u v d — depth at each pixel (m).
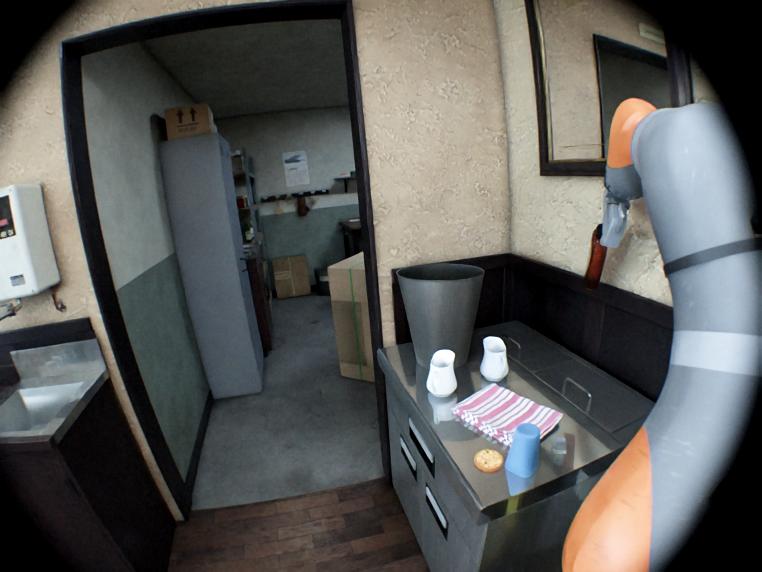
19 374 1.072
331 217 4.688
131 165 1.530
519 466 0.652
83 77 1.030
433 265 1.185
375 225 1.270
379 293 1.345
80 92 0.990
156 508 1.275
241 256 2.571
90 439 0.957
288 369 2.860
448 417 0.877
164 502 1.368
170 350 1.808
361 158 1.200
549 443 0.728
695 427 0.228
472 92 1.207
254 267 2.863
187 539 1.341
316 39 2.101
